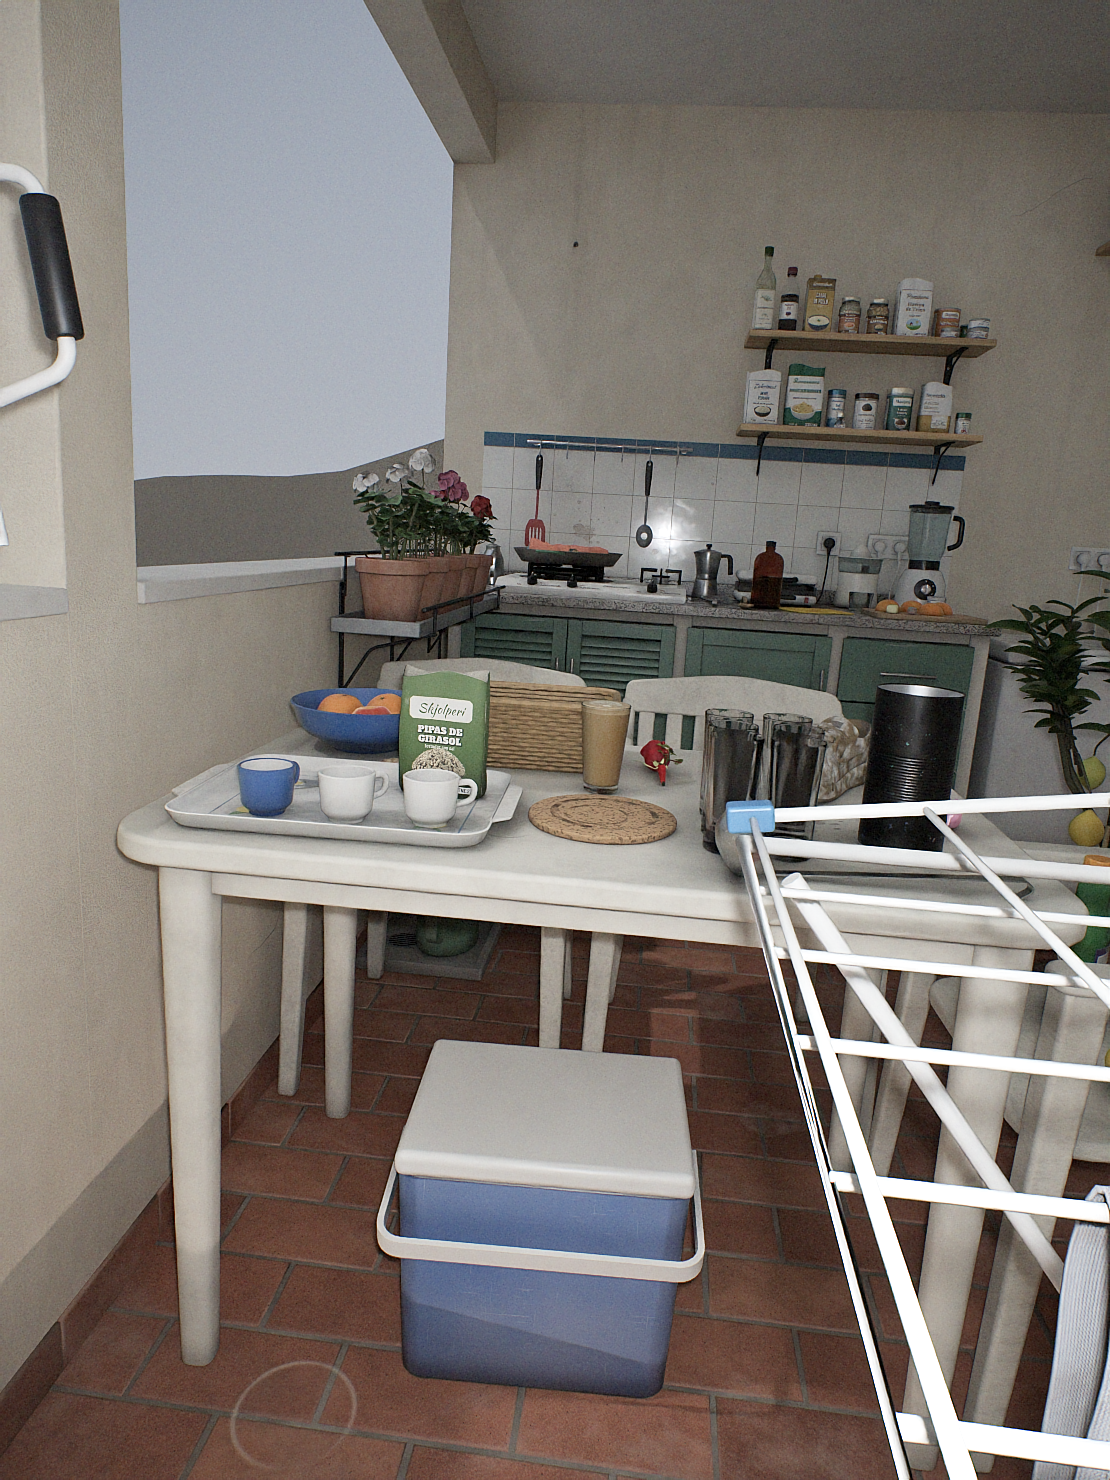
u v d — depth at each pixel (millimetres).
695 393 3440
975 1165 635
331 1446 1157
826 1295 1438
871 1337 243
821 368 3270
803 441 3434
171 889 1108
